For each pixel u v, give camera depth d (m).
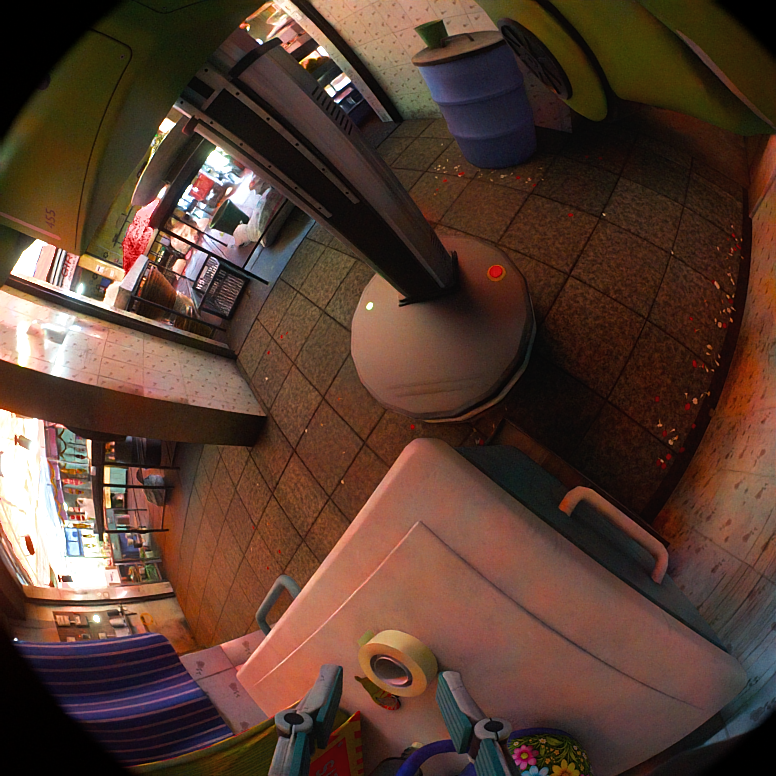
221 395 1.201
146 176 0.696
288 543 1.143
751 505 0.213
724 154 0.455
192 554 1.697
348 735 0.115
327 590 0.183
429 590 0.147
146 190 0.774
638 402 0.657
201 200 3.093
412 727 0.118
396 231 0.483
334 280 1.299
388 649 0.130
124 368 0.752
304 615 0.189
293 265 1.513
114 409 0.655
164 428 0.891
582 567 0.121
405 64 0.882
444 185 1.119
